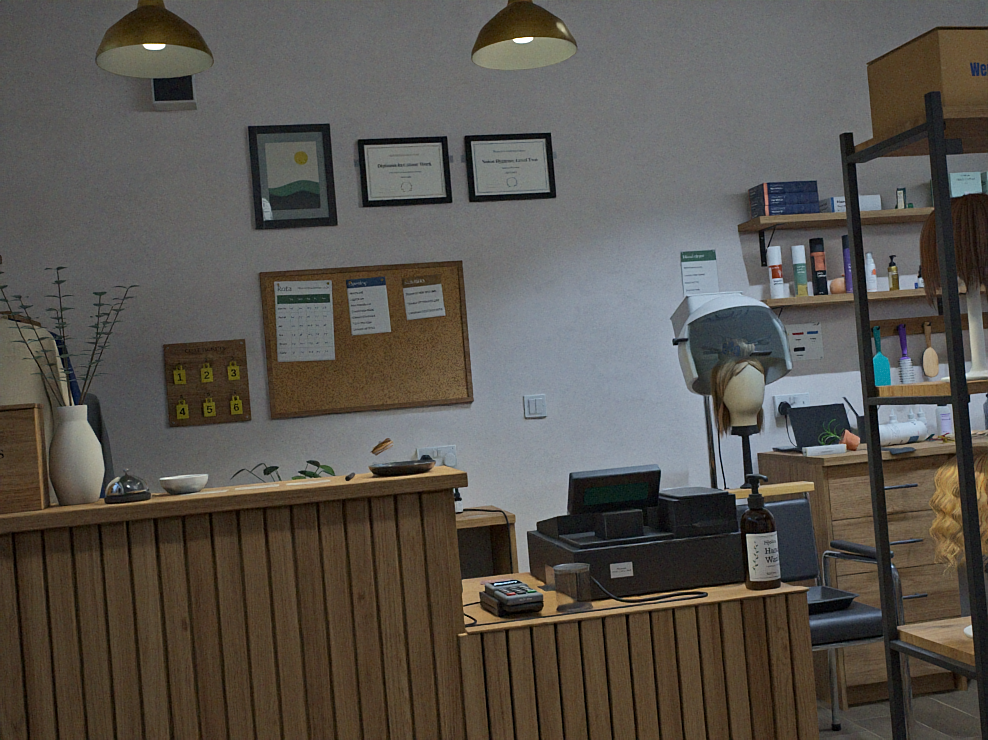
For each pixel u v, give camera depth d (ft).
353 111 14.066
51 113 13.344
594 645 7.497
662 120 14.885
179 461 13.506
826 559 12.476
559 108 14.606
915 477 13.534
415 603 7.267
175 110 13.633
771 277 14.563
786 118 15.244
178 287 13.571
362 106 14.091
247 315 13.723
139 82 13.559
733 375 12.267
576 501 8.341
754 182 15.119
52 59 13.367
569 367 14.517
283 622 7.096
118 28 7.553
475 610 8.105
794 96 15.278
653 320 14.768
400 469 7.329
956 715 12.732
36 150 13.297
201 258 13.636
